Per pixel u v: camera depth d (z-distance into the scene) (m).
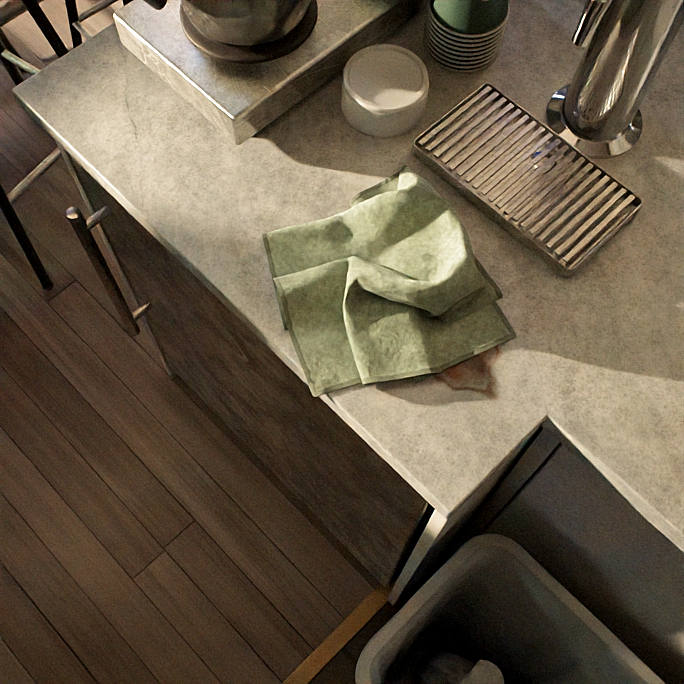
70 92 0.953
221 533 1.662
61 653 1.566
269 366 1.008
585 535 0.990
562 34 1.002
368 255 0.869
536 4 1.021
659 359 0.831
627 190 0.890
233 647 1.576
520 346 0.834
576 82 0.886
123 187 0.902
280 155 0.923
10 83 2.111
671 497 0.775
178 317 1.247
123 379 1.792
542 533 1.101
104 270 1.171
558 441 0.878
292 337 0.830
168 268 1.064
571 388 0.817
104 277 1.186
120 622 1.591
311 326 0.833
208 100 0.882
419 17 1.009
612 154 0.925
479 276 0.828
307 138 0.933
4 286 1.877
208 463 1.720
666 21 0.765
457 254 0.831
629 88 0.845
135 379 1.792
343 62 0.946
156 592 1.614
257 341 0.967
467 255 0.823
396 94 0.906
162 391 1.782
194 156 0.920
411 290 0.802
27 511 1.673
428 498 0.786
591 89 0.865
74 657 1.564
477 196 0.881
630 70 0.822
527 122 0.938
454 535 1.352
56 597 1.607
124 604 1.604
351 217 0.880
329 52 0.911
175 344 1.446
